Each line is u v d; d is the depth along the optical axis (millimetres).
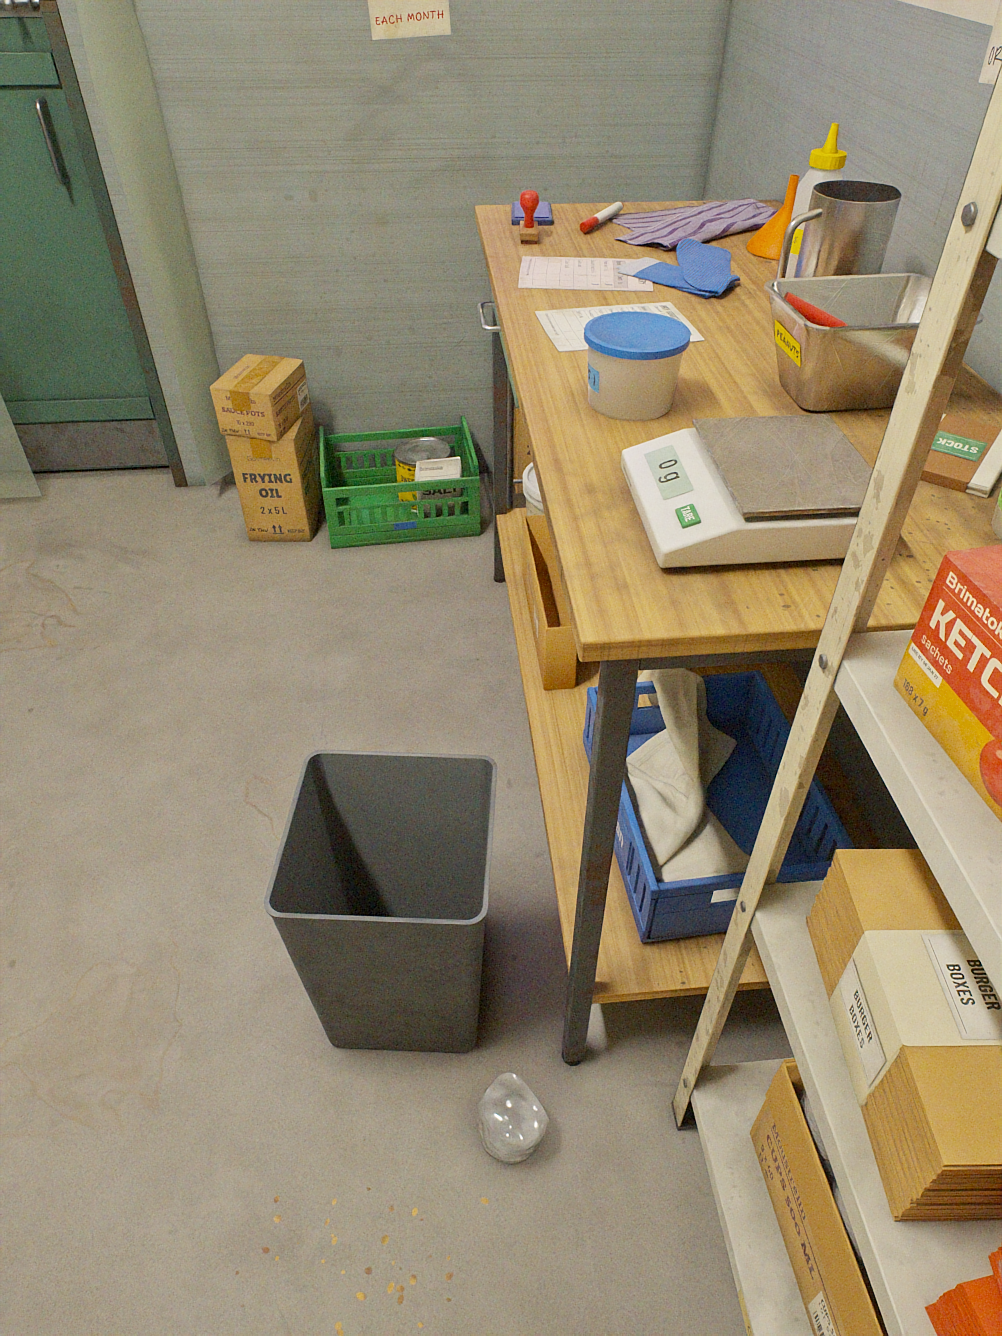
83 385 2454
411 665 2009
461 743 1831
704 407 1067
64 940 1490
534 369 1144
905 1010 694
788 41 1654
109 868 1598
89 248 2225
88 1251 1157
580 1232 1177
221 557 2316
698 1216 1192
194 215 2107
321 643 2063
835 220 1137
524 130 2056
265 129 2004
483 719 1883
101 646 2050
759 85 1802
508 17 1910
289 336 2320
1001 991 497
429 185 2114
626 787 1433
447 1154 1247
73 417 2502
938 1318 635
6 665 1999
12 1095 1303
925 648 602
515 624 1803
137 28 1860
